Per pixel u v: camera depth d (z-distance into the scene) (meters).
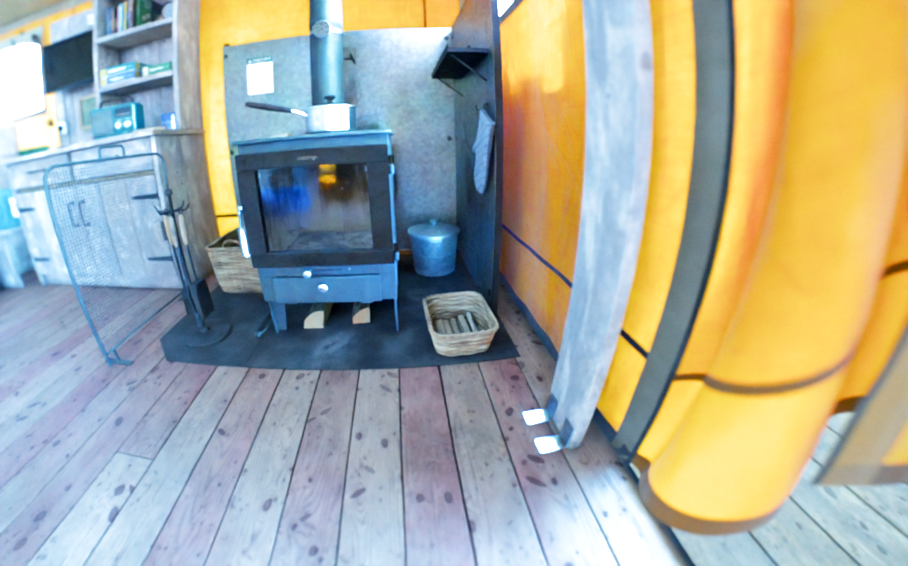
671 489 0.299
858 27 0.117
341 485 0.521
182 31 1.264
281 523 0.423
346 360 0.938
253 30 1.520
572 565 0.334
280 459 0.571
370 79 1.545
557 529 0.403
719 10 0.289
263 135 1.578
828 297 0.169
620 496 0.440
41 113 1.463
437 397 0.784
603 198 0.496
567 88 0.753
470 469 0.559
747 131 0.278
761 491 0.207
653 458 0.439
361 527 0.431
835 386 0.176
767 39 0.222
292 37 1.447
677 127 0.417
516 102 1.123
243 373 0.850
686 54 0.368
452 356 0.941
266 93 1.519
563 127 0.804
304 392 0.795
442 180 1.716
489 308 1.034
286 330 1.093
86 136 1.468
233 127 1.550
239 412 0.695
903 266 0.187
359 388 0.821
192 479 0.479
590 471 0.511
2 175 1.319
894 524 0.210
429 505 0.480
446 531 0.424
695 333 0.398
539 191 1.003
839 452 0.162
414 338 1.054
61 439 0.477
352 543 0.399
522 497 0.480
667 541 0.331
